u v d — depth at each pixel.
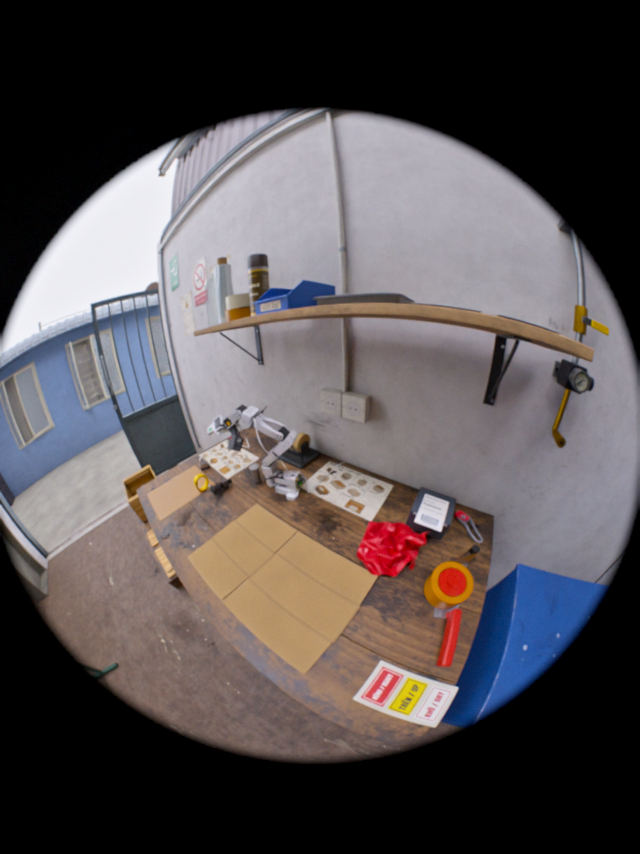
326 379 0.718
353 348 0.604
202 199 0.588
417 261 0.371
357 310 0.318
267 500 0.670
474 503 0.550
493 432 0.442
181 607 0.885
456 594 0.303
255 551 0.494
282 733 0.290
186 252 0.867
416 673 0.205
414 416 0.580
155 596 0.903
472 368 0.419
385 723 0.118
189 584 0.393
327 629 0.317
